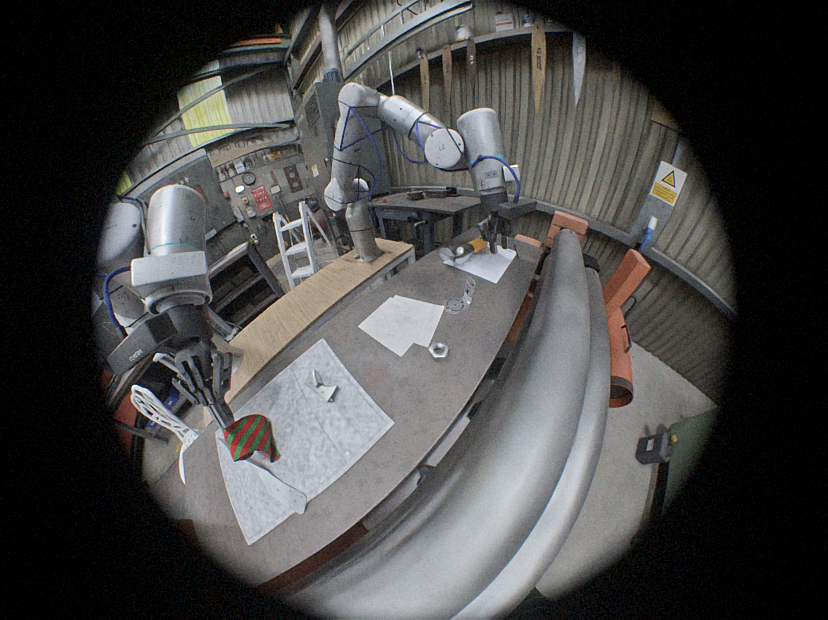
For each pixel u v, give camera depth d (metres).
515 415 0.118
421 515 0.080
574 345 0.140
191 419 0.709
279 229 1.284
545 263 0.489
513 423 0.113
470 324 0.305
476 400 0.775
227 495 0.084
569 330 0.155
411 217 0.938
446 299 0.355
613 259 0.854
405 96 1.022
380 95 0.283
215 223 0.897
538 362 0.148
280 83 1.156
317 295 0.690
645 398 0.570
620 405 0.431
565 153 0.679
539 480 0.069
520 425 0.107
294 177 2.812
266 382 0.242
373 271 0.773
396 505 0.454
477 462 0.101
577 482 0.098
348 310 0.363
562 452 0.080
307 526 0.090
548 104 0.496
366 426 0.193
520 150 0.895
